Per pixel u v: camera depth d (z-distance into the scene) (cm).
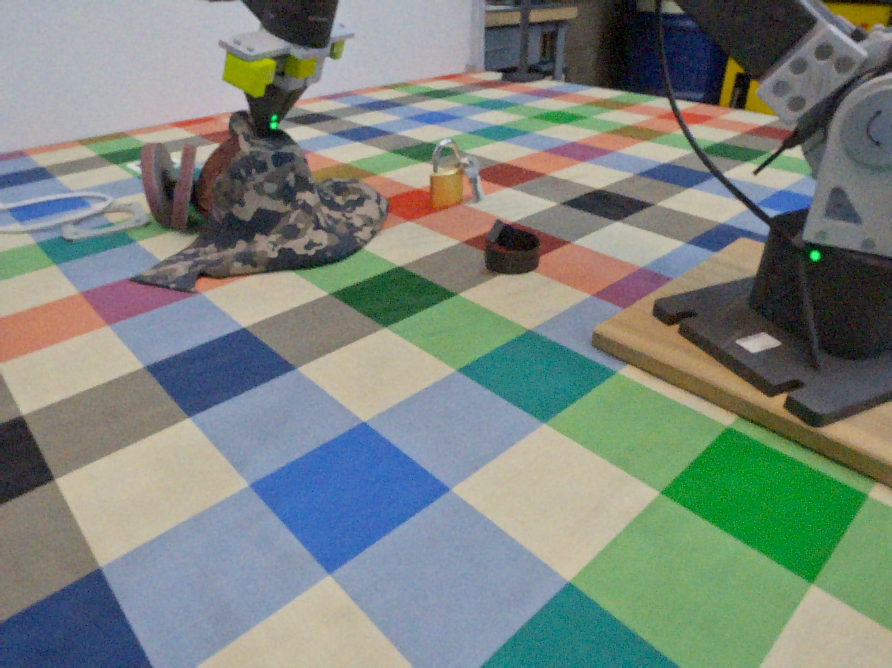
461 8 124.3
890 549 25.2
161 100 92.6
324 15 46.0
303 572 24.8
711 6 30.5
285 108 52.9
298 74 46.9
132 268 49.7
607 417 32.8
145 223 57.2
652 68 274.0
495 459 30.2
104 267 49.9
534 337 39.8
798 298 34.6
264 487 28.8
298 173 50.6
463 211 59.4
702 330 35.9
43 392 35.4
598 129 86.6
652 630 22.4
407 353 38.4
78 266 50.2
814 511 27.0
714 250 50.9
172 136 87.2
